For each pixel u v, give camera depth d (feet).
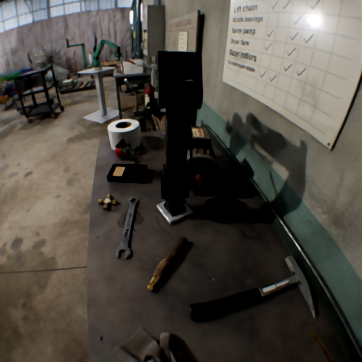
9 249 4.436
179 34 3.674
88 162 7.760
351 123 0.986
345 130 1.045
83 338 3.121
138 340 1.136
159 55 1.058
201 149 2.052
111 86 17.995
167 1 4.534
